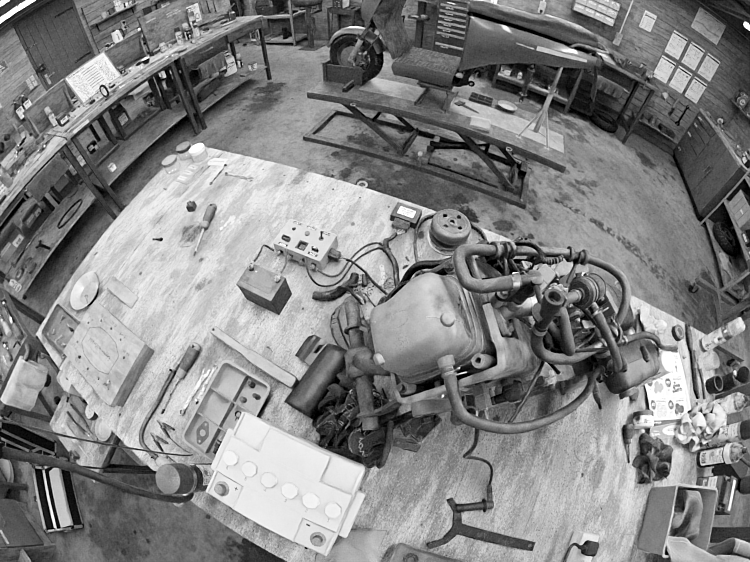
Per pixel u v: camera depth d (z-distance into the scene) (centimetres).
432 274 31.9
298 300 81.7
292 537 40.0
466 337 29.8
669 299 183.0
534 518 55.0
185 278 84.0
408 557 51.0
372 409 51.7
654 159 284.8
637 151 287.2
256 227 93.6
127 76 171.7
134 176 234.4
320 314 80.0
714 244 204.8
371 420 50.6
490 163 209.3
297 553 51.2
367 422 50.4
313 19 338.7
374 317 33.9
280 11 354.3
